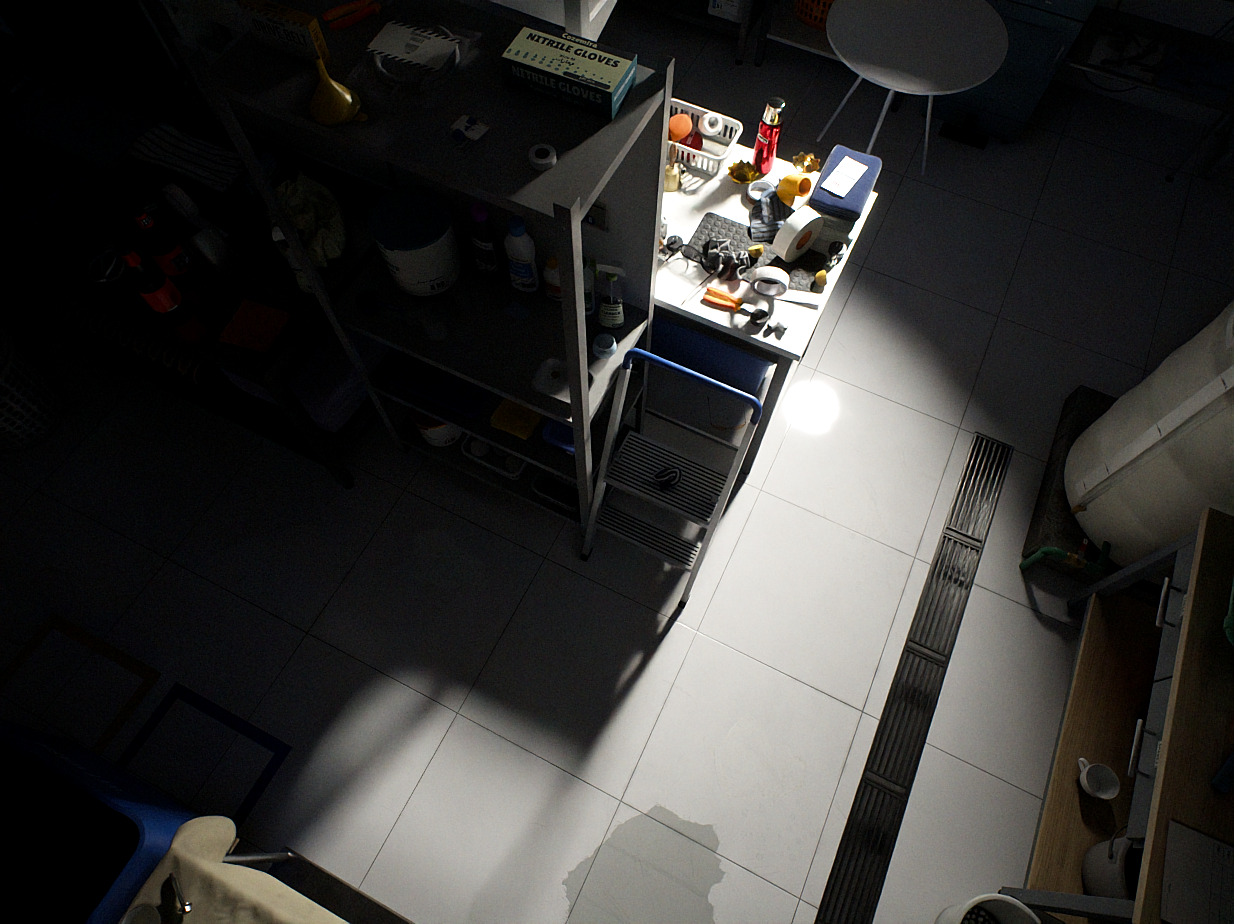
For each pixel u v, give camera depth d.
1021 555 2.916
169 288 2.235
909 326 3.375
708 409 2.961
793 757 2.597
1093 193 3.727
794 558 2.903
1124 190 3.737
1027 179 3.762
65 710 2.634
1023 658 2.753
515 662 2.721
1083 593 2.742
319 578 2.844
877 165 2.393
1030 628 2.801
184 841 1.784
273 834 2.477
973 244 3.582
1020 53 3.461
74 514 2.941
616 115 1.560
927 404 3.204
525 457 2.521
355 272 2.425
